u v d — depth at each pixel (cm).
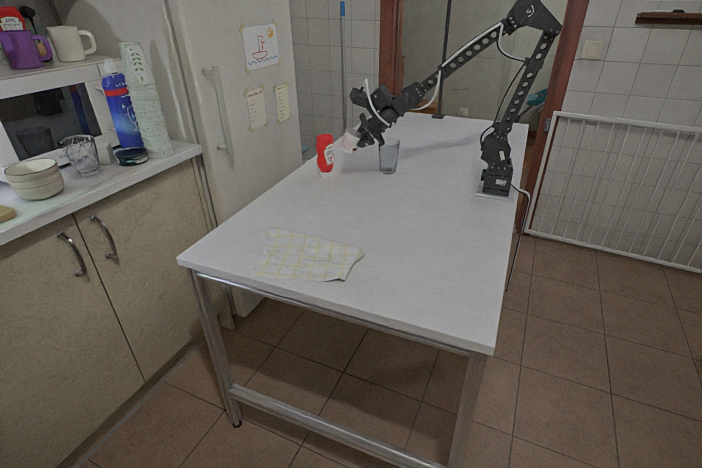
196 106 132.9
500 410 147.9
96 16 132.1
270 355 170.4
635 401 151.1
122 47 111.0
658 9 176.1
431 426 142.7
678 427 142.0
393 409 148.5
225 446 136.8
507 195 130.5
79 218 107.9
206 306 112.6
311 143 285.4
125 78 115.5
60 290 107.2
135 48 111.8
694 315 189.9
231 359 168.7
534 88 391.1
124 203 119.3
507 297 201.4
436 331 81.4
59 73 112.2
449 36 354.5
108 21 131.0
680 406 149.0
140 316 133.4
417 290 92.2
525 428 141.9
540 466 130.7
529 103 361.9
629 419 144.6
